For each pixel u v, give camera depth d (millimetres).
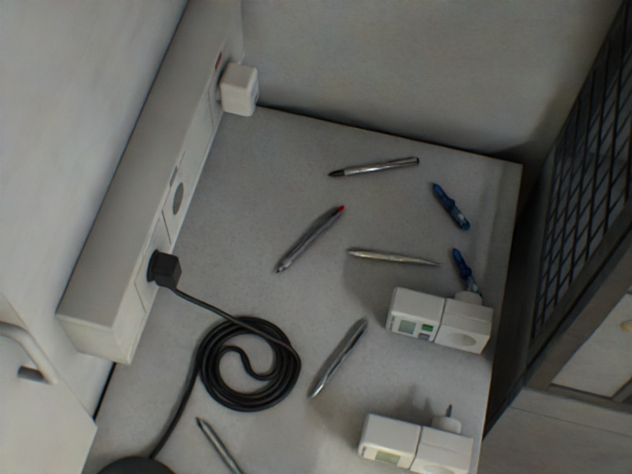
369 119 1286
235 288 1143
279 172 1233
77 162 826
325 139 1263
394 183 1231
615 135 845
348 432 1056
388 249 1179
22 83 678
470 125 1240
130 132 958
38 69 700
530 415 1120
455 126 1250
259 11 1139
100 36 812
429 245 1184
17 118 683
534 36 1057
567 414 1079
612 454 1174
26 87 686
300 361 1091
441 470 1025
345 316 1130
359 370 1095
